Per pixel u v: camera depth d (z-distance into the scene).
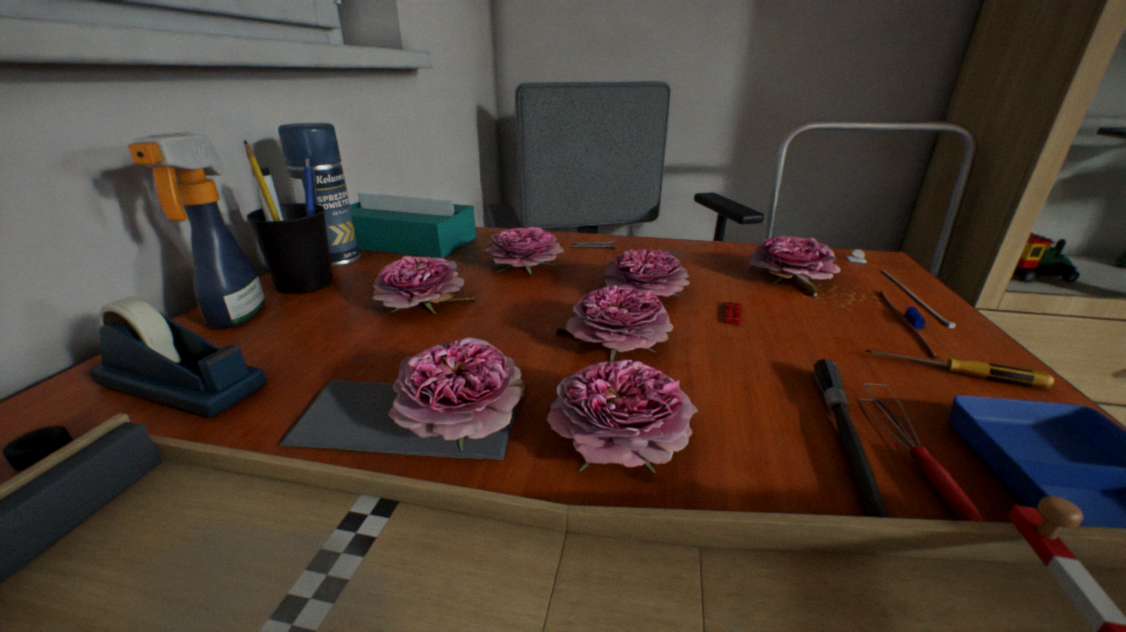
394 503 0.284
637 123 1.294
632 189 1.377
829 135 1.349
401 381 0.340
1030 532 0.202
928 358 0.441
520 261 0.621
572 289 0.583
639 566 0.243
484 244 0.736
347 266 0.654
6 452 0.316
